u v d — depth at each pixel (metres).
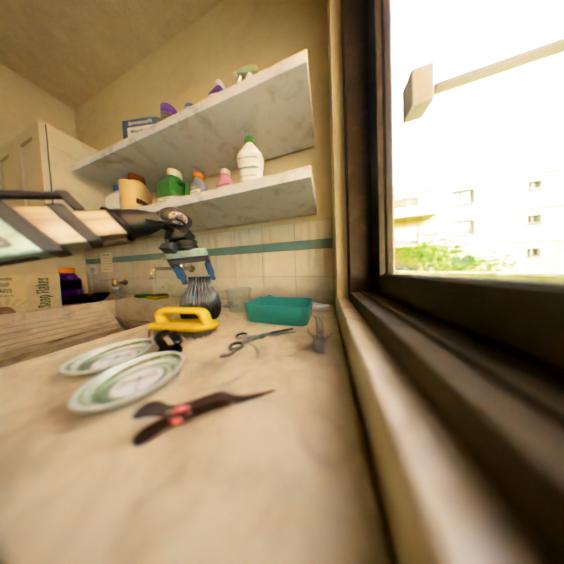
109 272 1.019
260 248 0.650
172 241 0.339
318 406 0.144
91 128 1.024
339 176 0.408
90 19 0.702
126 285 0.966
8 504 0.086
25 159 0.689
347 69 0.356
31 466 0.104
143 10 0.681
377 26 0.293
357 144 0.356
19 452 0.112
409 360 0.108
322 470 0.098
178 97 0.768
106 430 0.126
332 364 0.208
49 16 0.691
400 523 0.066
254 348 0.255
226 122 0.461
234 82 0.662
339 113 0.401
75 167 0.651
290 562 0.067
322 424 0.127
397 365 0.122
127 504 0.085
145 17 0.699
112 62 0.845
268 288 0.647
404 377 0.109
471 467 0.059
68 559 0.069
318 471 0.098
